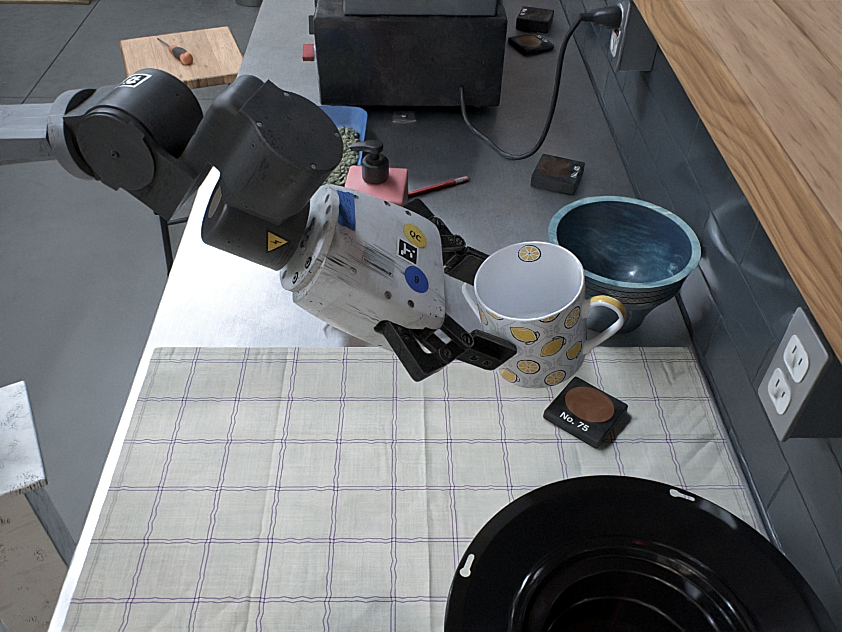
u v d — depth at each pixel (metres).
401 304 0.503
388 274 0.506
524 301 0.631
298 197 0.447
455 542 0.746
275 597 0.703
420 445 0.832
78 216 2.634
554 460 0.820
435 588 0.712
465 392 0.888
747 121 0.323
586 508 0.664
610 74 1.337
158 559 0.729
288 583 0.714
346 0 1.239
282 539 0.747
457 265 0.596
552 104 1.175
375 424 0.852
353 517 0.766
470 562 0.731
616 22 1.082
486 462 0.817
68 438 1.945
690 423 0.859
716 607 0.621
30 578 0.976
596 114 1.374
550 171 1.194
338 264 0.487
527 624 0.610
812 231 0.272
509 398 0.882
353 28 1.260
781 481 0.735
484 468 0.811
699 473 0.810
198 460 0.813
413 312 0.507
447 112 1.371
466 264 0.595
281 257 0.488
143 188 0.469
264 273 1.039
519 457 0.822
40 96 3.252
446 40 1.276
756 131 0.315
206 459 0.814
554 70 1.499
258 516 0.765
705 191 0.920
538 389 0.893
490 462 0.817
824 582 0.660
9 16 3.854
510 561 0.630
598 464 0.816
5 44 3.617
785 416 0.621
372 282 0.496
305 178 0.431
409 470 0.808
